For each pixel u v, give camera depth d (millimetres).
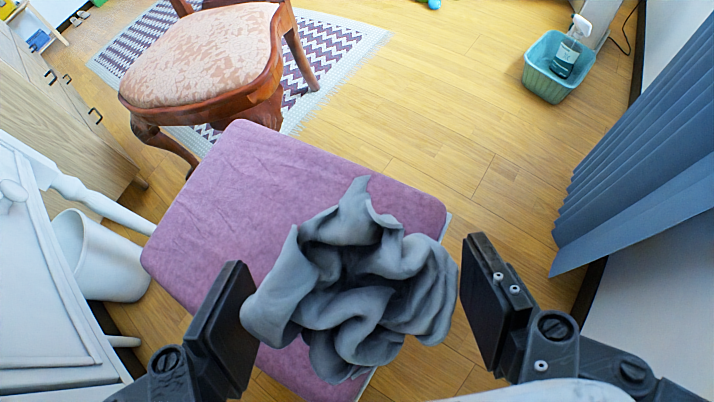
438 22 1178
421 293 98
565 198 747
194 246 362
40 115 534
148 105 561
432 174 877
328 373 97
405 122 965
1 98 437
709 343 241
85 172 720
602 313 531
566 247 661
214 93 534
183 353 67
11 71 432
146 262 363
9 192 186
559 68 946
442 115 961
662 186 349
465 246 97
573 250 603
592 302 595
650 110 424
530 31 1110
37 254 197
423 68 1061
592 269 666
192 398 54
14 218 201
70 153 652
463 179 859
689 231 373
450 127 938
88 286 611
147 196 987
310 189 373
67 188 405
